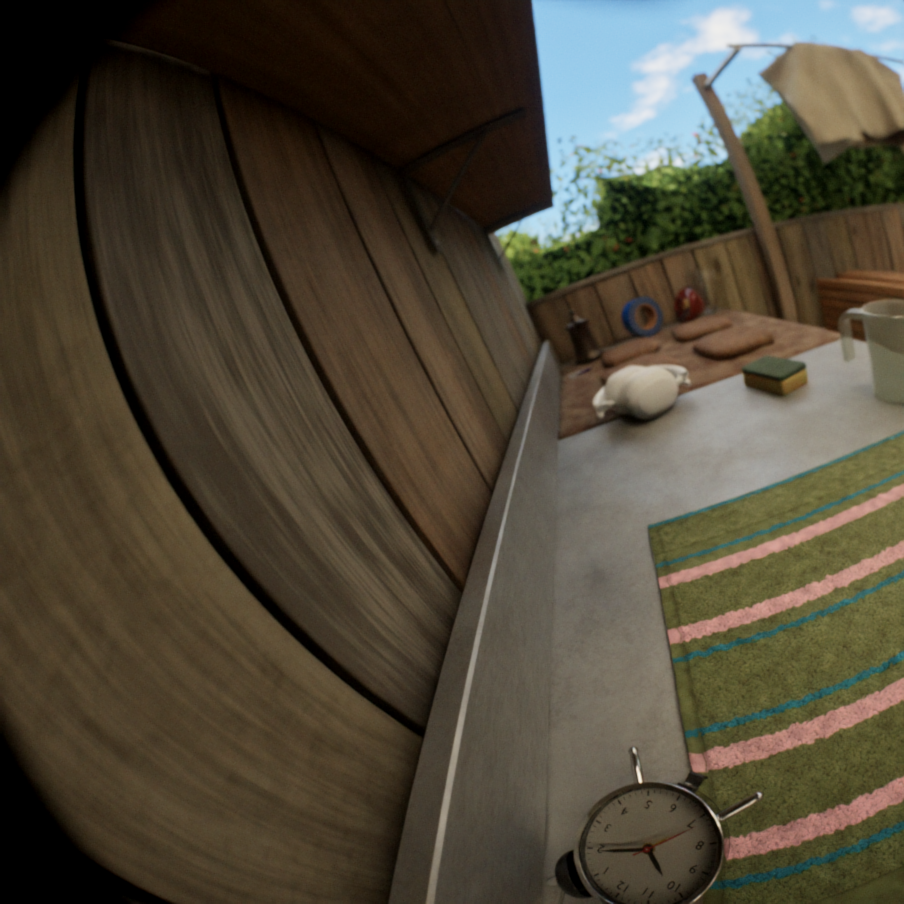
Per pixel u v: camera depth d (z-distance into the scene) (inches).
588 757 7.09
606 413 26.56
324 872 2.16
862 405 14.06
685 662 8.35
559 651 10.54
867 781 3.52
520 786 5.77
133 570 2.21
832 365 18.68
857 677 5.57
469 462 13.41
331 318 7.74
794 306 45.69
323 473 6.35
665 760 6.33
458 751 4.85
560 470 21.63
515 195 27.81
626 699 8.23
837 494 10.53
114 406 2.33
